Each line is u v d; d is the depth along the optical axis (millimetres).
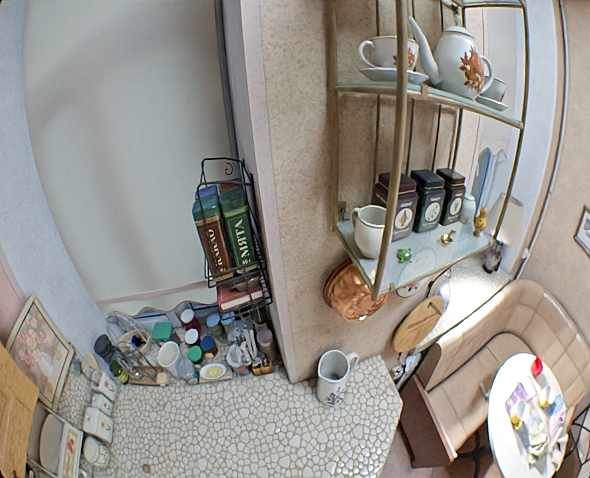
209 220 423
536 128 633
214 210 419
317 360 720
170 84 473
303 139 354
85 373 540
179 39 418
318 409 683
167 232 684
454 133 410
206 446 565
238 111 468
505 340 1035
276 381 782
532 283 900
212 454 545
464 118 394
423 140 403
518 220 807
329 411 672
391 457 1026
